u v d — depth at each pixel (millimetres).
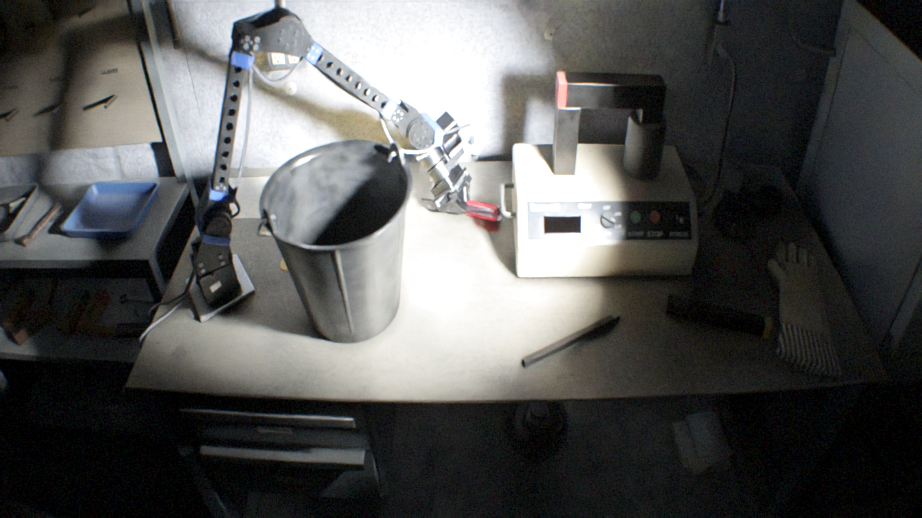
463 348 1253
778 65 1540
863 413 1831
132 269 2036
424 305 1340
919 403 1831
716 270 1352
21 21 1417
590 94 1271
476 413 2003
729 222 1444
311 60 1222
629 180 1369
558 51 1573
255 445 1345
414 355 1244
